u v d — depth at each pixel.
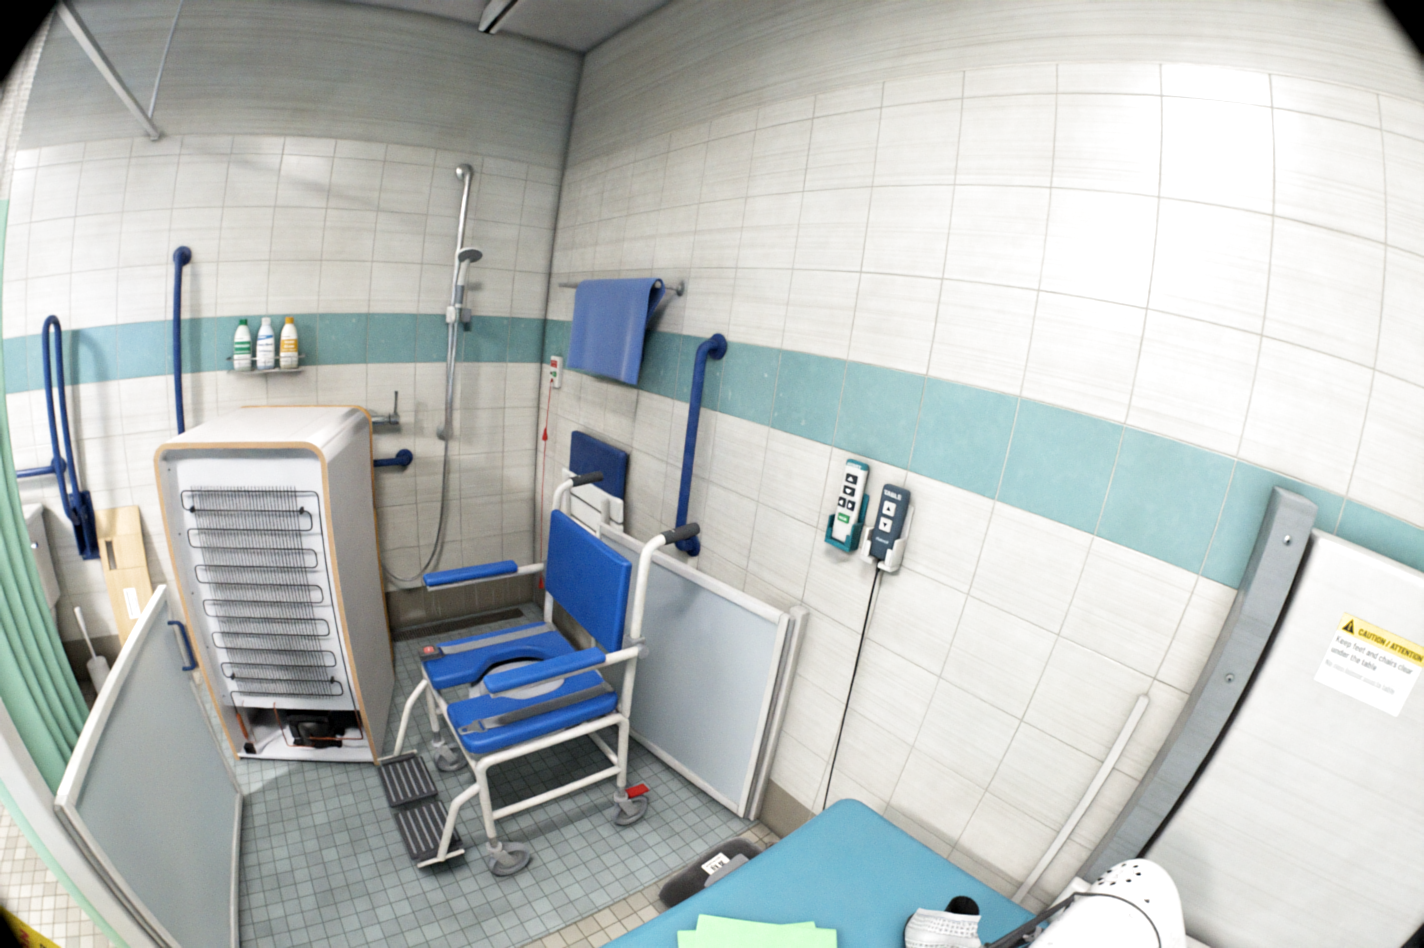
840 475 1.258
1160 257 0.688
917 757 1.158
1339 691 0.446
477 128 1.820
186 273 1.290
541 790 1.590
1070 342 0.838
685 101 1.505
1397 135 0.303
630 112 1.729
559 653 1.498
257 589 1.227
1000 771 1.000
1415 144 0.281
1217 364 0.649
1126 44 0.616
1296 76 0.406
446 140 1.762
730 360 1.486
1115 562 0.817
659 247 1.669
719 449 1.558
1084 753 0.863
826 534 1.256
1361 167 0.377
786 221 1.279
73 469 1.123
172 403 1.391
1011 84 0.803
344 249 1.671
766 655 1.435
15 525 0.454
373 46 1.407
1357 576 0.435
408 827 1.179
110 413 1.219
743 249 1.400
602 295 1.701
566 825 1.473
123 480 1.309
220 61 1.052
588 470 2.040
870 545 1.167
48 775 0.401
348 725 1.615
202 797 0.899
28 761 0.322
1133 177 0.688
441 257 1.935
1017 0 0.734
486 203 1.971
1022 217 0.859
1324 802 0.437
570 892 1.244
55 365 1.009
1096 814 0.835
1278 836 0.487
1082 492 0.855
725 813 1.617
